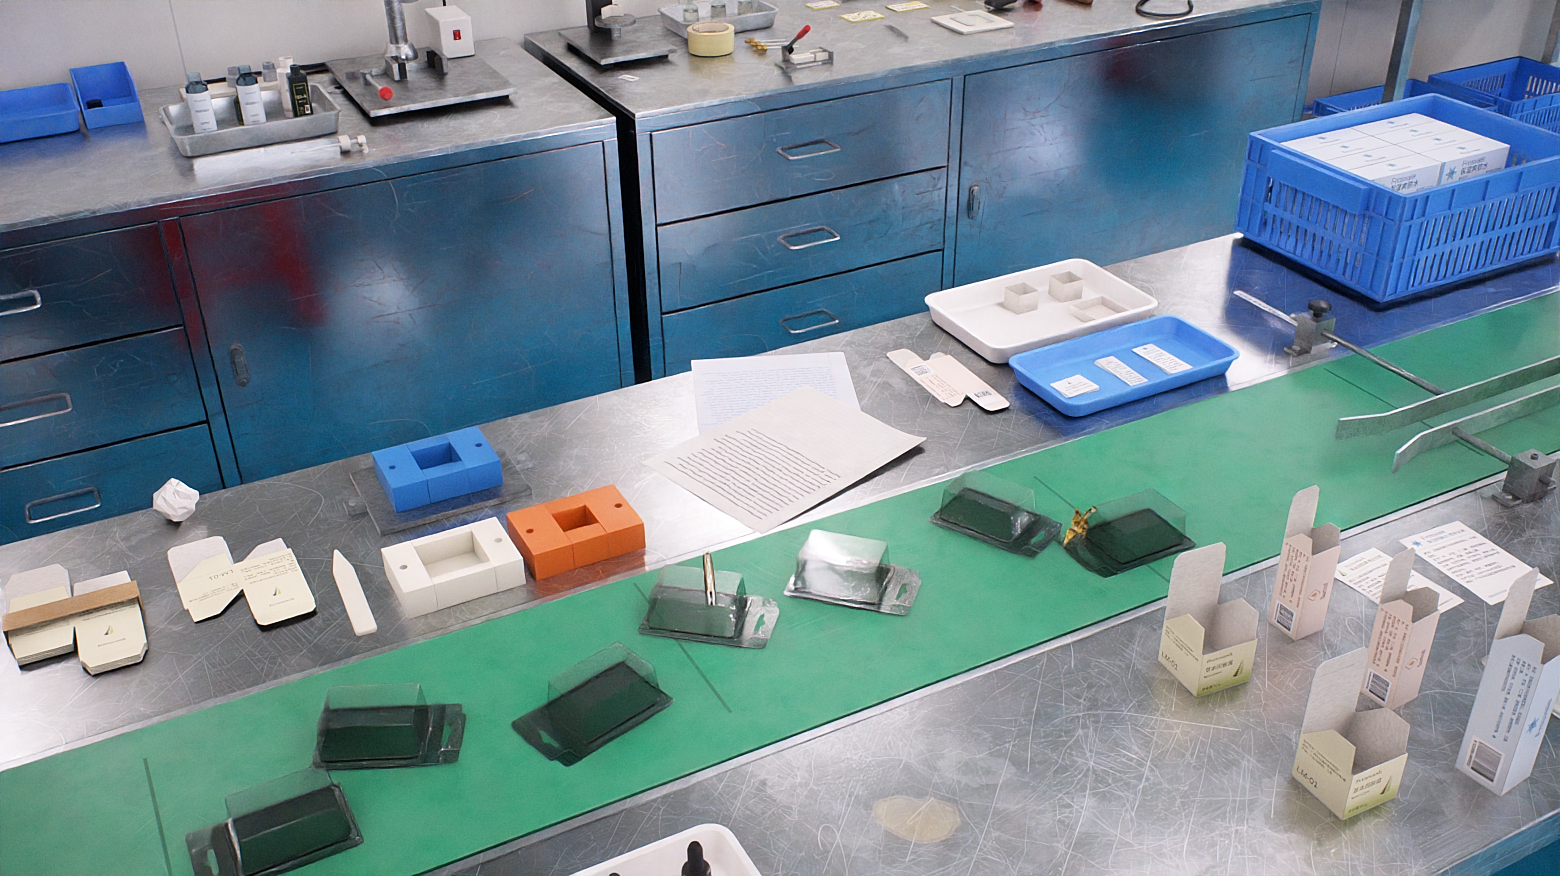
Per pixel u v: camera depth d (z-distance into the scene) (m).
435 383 2.943
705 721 1.374
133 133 2.815
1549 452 1.766
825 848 1.239
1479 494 1.693
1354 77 4.787
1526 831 1.254
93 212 2.490
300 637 1.493
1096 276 2.165
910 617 1.506
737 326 3.228
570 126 2.828
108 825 1.270
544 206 2.879
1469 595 1.529
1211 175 3.706
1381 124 2.350
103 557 1.619
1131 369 1.950
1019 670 1.435
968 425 1.843
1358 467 1.743
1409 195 2.033
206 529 1.664
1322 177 2.134
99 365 2.612
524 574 1.560
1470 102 4.248
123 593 1.528
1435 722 1.363
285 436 2.843
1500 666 1.240
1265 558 1.588
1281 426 1.827
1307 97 4.727
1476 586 1.540
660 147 2.939
